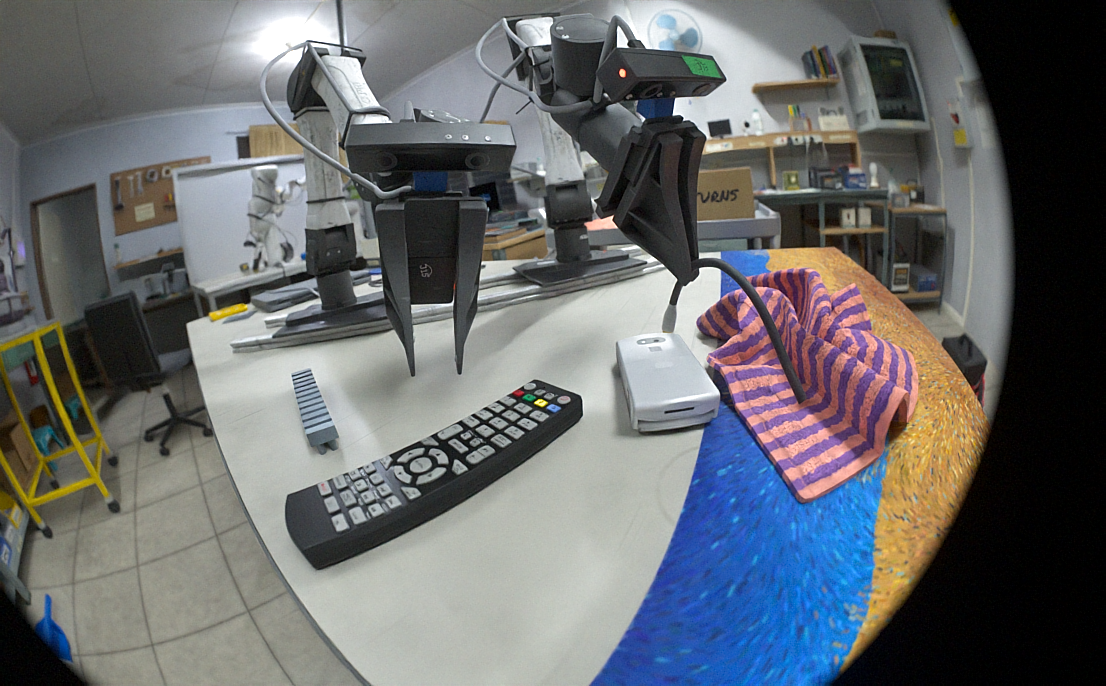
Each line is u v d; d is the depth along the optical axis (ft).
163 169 8.357
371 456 0.712
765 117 5.434
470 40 10.178
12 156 3.364
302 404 0.858
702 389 0.556
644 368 0.713
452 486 0.517
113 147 6.954
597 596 0.287
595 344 1.090
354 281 3.255
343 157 13.692
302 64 1.374
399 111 13.866
